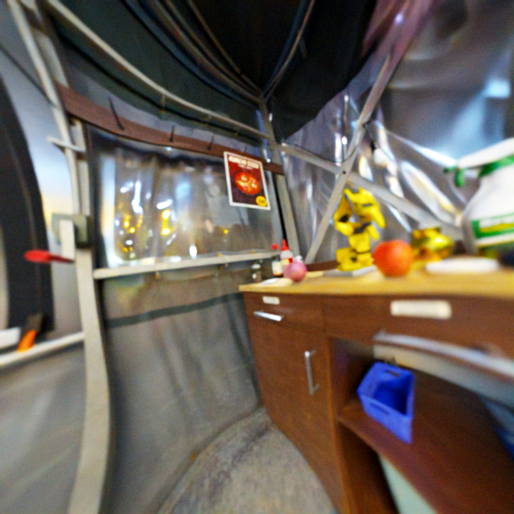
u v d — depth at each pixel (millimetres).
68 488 394
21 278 355
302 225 3138
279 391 584
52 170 408
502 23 532
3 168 372
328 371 388
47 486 380
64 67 456
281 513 439
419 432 317
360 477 415
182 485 523
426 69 624
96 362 384
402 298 241
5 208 361
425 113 624
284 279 694
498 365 149
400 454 290
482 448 302
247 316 723
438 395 381
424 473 272
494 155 289
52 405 380
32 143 402
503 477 278
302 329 454
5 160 376
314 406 430
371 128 800
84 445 364
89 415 368
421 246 345
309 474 490
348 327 335
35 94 426
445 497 256
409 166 692
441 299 193
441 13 612
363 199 372
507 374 165
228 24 858
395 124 705
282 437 616
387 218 842
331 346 394
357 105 833
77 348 408
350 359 456
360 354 510
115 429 410
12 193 370
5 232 355
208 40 905
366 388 406
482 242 293
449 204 596
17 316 347
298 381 485
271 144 1083
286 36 876
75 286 401
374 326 286
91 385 373
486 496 261
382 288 266
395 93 693
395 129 708
